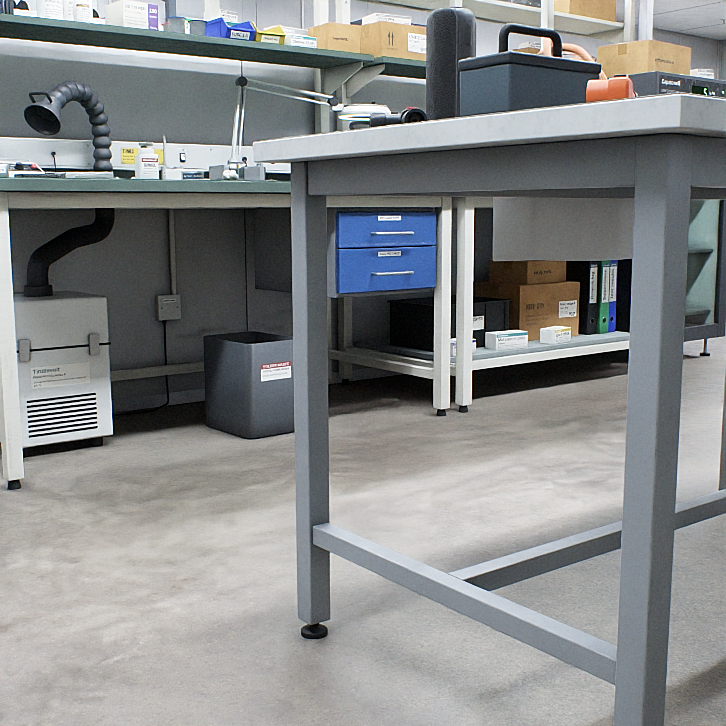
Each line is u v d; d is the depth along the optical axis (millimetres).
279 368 2950
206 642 1541
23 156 2961
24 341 2648
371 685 1398
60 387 2734
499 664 1461
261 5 8977
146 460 2682
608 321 4067
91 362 2781
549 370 4168
